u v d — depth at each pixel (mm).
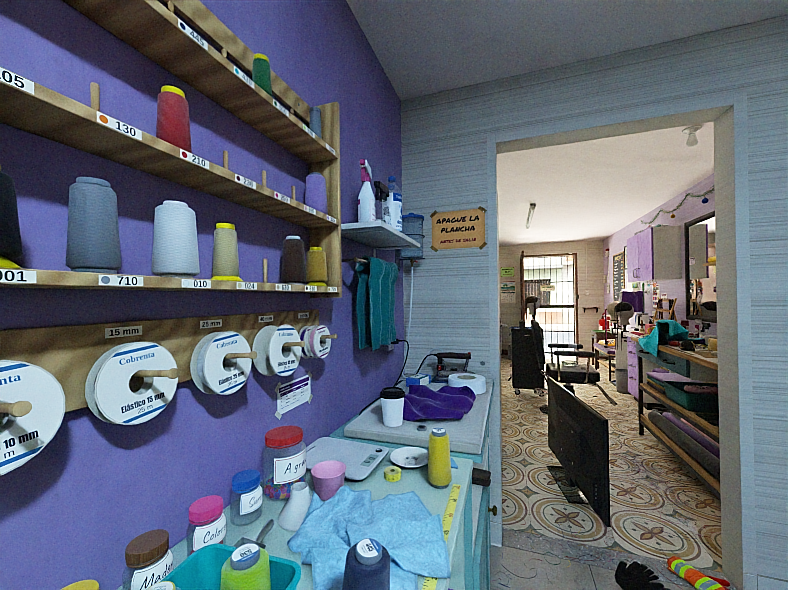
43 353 408
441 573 502
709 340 2222
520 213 4462
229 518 646
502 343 7298
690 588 1438
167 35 502
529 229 5536
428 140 1823
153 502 548
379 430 1014
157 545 469
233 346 635
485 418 1115
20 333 389
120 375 458
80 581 411
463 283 1761
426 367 1827
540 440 2924
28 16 414
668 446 2472
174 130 511
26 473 405
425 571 506
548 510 1969
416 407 1192
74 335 437
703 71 1429
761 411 1367
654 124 1548
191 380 616
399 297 1798
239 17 741
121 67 512
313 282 898
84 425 461
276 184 851
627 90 1520
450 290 1784
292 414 899
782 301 1346
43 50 426
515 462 2541
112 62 501
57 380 420
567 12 1312
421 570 506
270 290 669
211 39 659
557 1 1262
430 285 1820
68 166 448
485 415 1137
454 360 1777
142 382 516
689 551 1644
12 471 394
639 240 4103
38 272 340
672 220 3861
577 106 1586
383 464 847
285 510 632
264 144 811
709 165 2895
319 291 842
